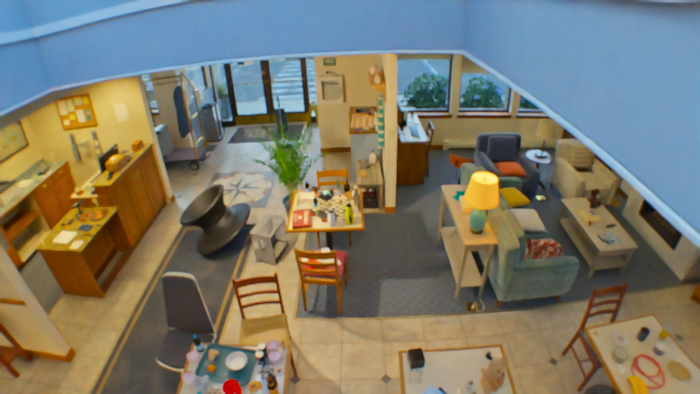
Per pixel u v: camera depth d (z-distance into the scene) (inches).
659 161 15.57
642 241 166.65
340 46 51.95
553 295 136.37
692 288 133.59
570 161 200.88
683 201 13.94
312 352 129.75
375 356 127.04
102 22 49.16
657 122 15.49
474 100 338.51
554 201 206.61
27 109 103.04
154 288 159.53
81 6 47.52
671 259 146.05
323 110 262.19
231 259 177.01
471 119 262.55
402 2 48.42
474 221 133.19
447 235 173.98
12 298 101.84
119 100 189.93
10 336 110.82
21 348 114.95
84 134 200.68
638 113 17.00
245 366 93.05
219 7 48.94
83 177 216.73
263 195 228.60
